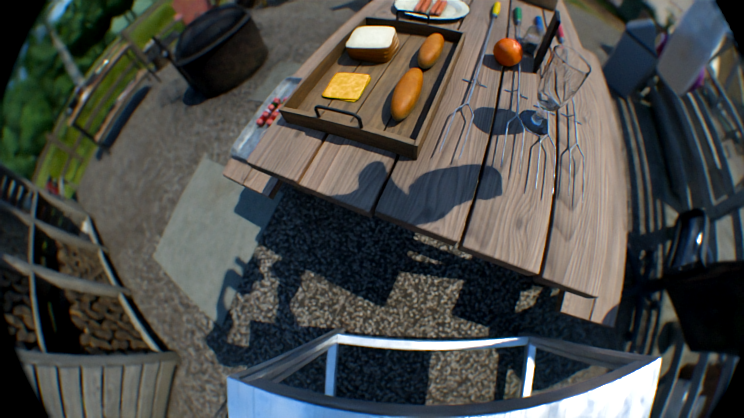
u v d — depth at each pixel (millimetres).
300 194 1268
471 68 502
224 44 1342
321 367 943
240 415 261
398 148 408
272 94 928
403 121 444
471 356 904
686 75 57
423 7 601
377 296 1048
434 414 264
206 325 1038
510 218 367
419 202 392
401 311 1014
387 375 910
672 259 479
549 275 325
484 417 242
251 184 804
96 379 346
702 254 292
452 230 370
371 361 941
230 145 1468
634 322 732
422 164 416
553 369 808
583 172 359
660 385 512
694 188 764
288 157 449
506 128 406
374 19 559
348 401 305
